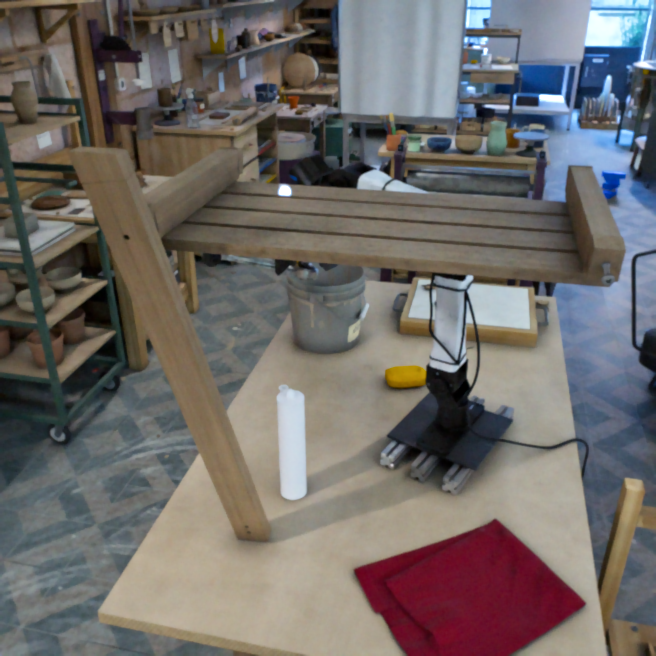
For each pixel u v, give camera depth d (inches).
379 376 65.92
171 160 168.51
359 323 71.06
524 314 73.77
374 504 50.07
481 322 72.11
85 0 127.01
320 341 69.07
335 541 46.83
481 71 288.82
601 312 153.46
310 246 33.25
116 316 118.88
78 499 99.42
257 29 247.48
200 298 160.65
